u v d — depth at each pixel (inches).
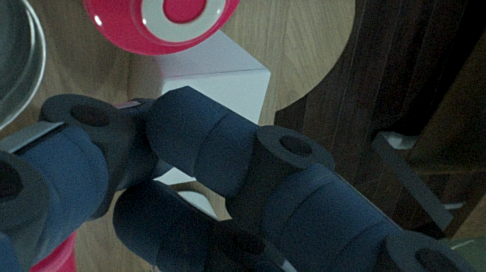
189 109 4.48
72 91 18.77
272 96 22.70
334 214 3.86
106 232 23.75
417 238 3.80
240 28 19.96
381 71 71.81
